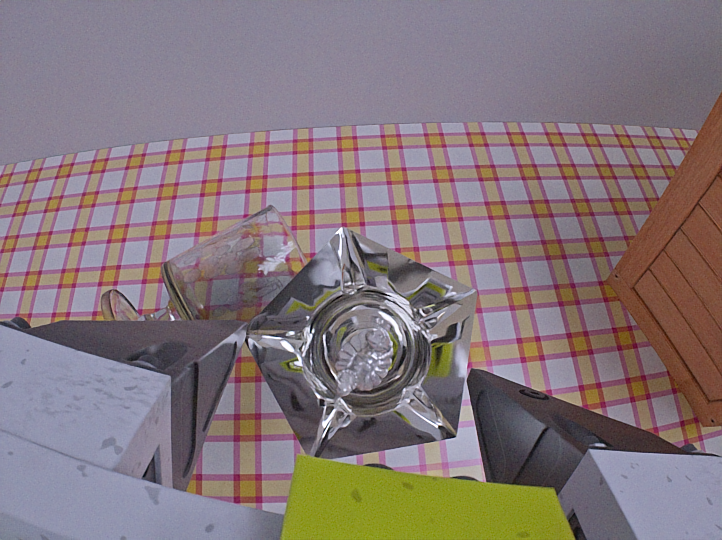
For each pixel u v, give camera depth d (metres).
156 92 0.422
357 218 0.434
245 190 0.450
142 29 0.354
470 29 0.385
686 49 0.393
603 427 0.088
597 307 0.390
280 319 0.135
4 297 0.392
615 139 0.491
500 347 0.374
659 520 0.053
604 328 0.380
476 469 0.327
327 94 0.449
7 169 0.474
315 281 0.136
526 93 0.458
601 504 0.060
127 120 0.450
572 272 0.407
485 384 0.119
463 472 0.326
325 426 0.134
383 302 0.146
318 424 0.132
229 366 0.116
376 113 0.478
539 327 0.382
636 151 0.483
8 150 0.457
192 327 0.105
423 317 0.139
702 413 0.328
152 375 0.062
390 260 0.135
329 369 0.146
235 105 0.451
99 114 0.435
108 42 0.359
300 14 0.362
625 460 0.066
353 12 0.365
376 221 0.433
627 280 0.370
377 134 0.486
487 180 0.457
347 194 0.448
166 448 0.066
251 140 0.483
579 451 0.070
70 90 0.399
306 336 0.139
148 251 0.417
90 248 0.419
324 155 0.472
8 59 0.349
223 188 0.452
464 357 0.132
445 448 0.335
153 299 0.394
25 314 0.384
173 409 0.067
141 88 0.414
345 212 0.437
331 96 0.452
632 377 0.358
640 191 0.455
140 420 0.053
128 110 0.437
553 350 0.372
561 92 0.457
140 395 0.057
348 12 0.364
